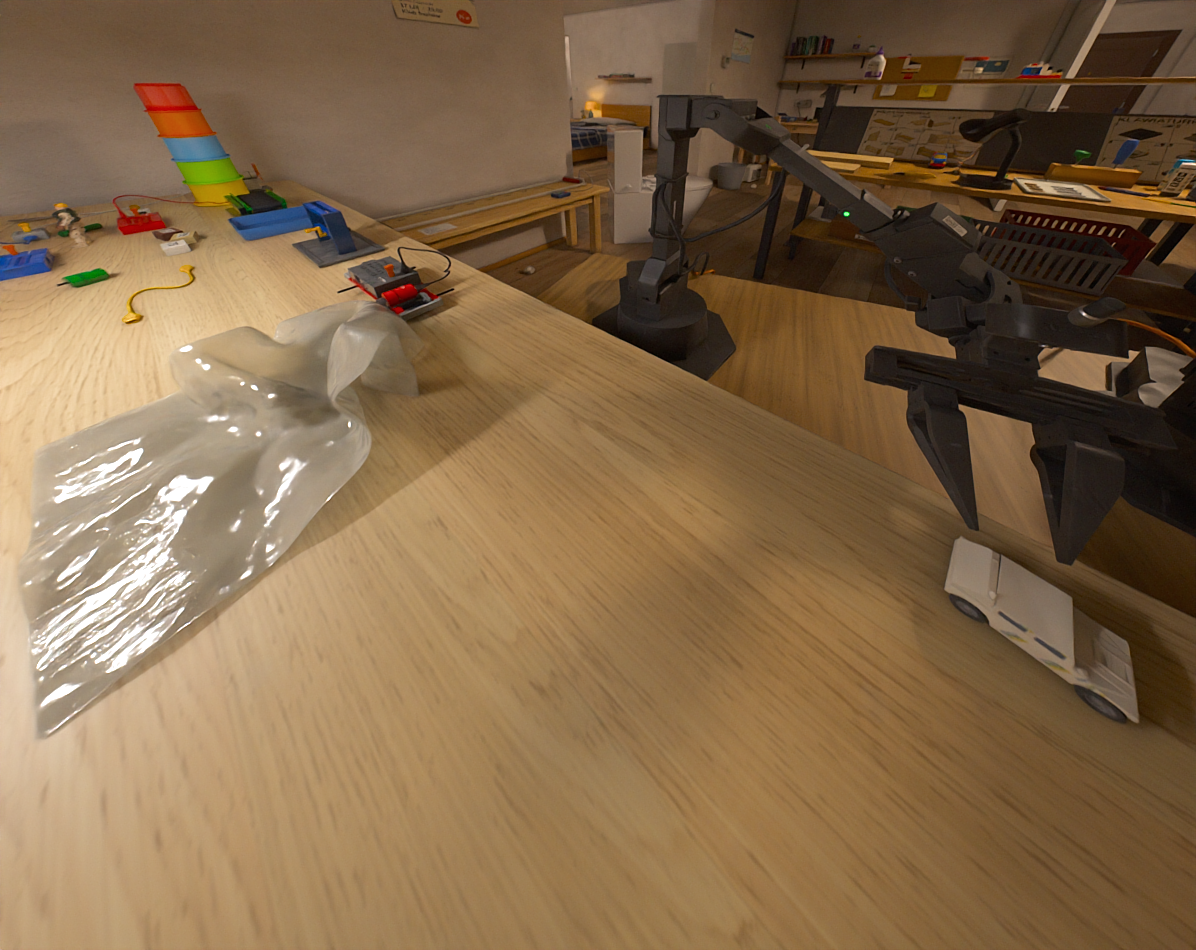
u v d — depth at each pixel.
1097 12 2.316
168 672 0.174
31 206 0.815
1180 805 0.144
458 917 0.123
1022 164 1.428
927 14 3.385
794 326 0.587
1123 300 1.317
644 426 0.305
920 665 0.179
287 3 1.023
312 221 0.629
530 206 1.563
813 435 0.299
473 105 1.524
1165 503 0.330
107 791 0.144
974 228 0.310
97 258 0.588
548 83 1.780
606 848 0.134
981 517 0.242
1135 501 0.332
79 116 0.826
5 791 0.144
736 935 0.121
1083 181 1.254
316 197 0.931
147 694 0.167
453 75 1.426
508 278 1.767
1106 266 1.371
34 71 0.770
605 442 0.290
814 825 0.139
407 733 0.158
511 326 0.432
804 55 3.870
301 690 0.169
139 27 0.851
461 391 0.338
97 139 0.854
